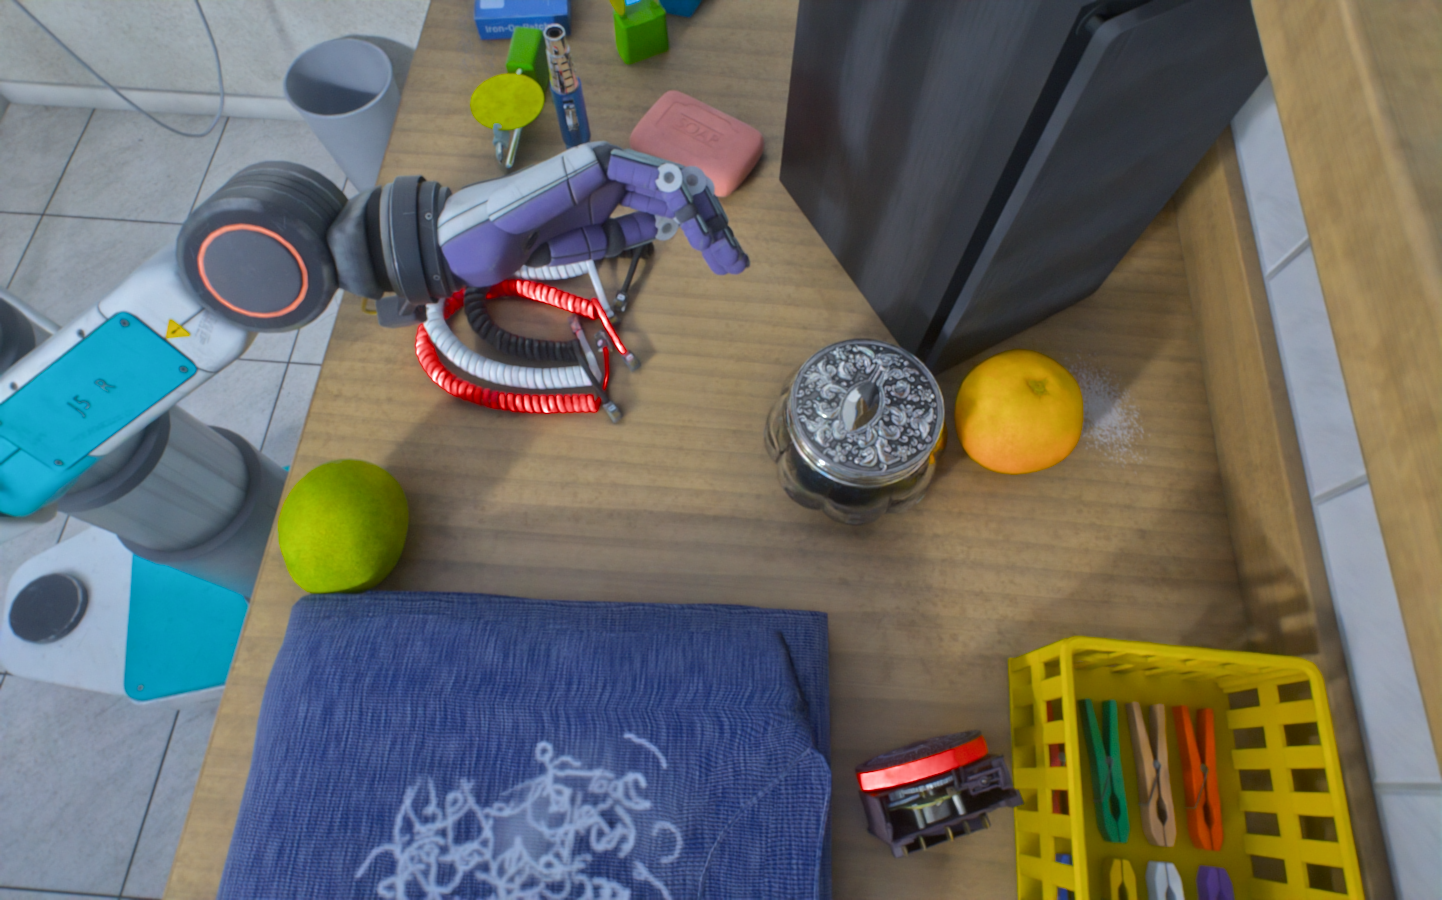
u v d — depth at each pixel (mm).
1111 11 319
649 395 557
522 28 630
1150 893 440
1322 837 426
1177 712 472
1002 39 350
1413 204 130
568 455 540
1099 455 544
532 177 403
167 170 1744
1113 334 580
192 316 403
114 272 1644
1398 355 129
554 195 403
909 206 478
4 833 1255
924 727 477
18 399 411
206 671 1137
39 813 1267
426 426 547
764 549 517
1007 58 352
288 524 452
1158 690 484
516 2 666
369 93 1652
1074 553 518
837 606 504
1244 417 517
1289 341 499
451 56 674
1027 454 487
